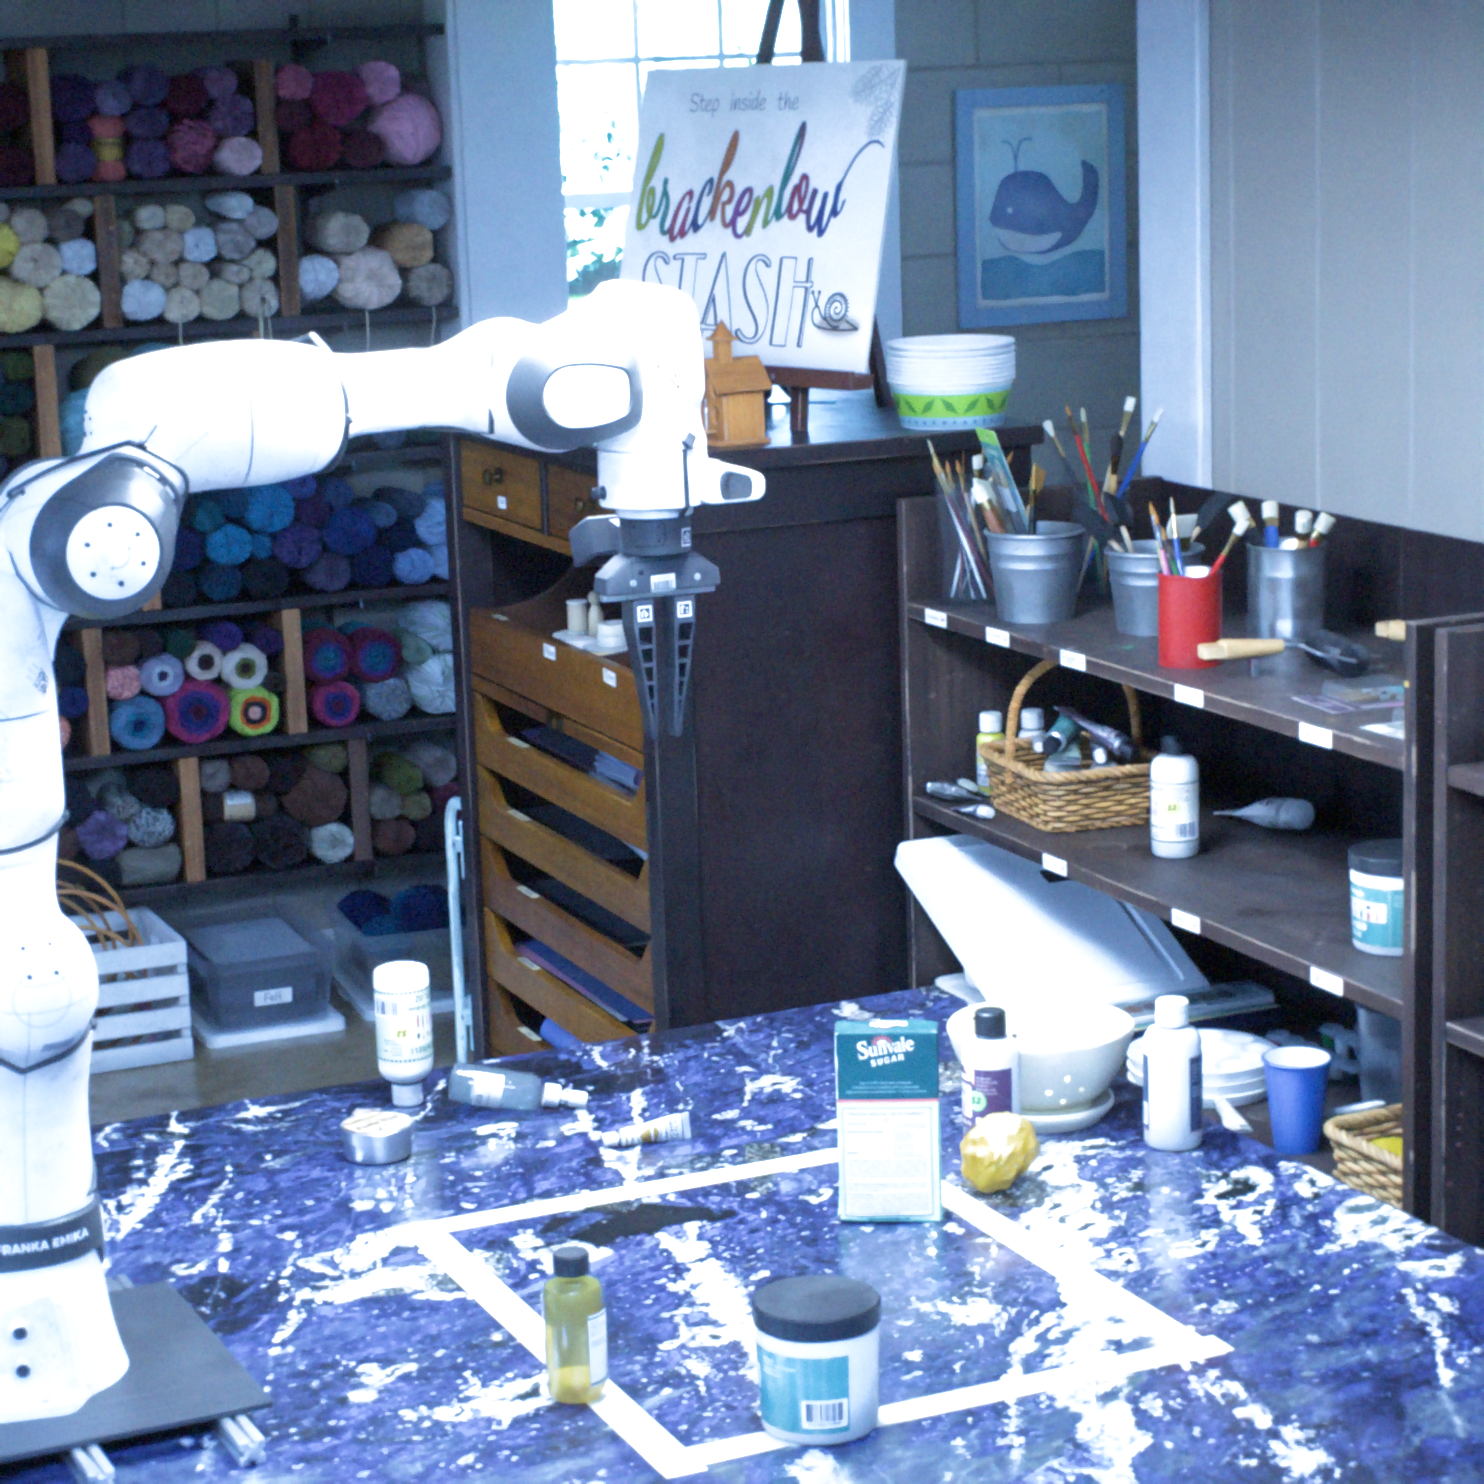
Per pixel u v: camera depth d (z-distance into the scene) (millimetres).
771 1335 2480
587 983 4568
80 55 6594
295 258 6592
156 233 6474
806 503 4080
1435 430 3714
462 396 2700
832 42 7251
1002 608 3934
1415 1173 3206
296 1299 2824
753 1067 3425
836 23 7243
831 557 4115
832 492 4091
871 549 4134
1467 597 3632
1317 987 4001
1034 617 3912
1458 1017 3134
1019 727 4194
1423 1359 2610
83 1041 2491
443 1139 3231
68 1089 2526
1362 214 3799
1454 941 3117
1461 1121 3156
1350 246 3828
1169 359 4188
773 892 4162
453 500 4679
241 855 6754
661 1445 2500
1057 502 4160
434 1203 3050
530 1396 2601
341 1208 3046
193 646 6640
